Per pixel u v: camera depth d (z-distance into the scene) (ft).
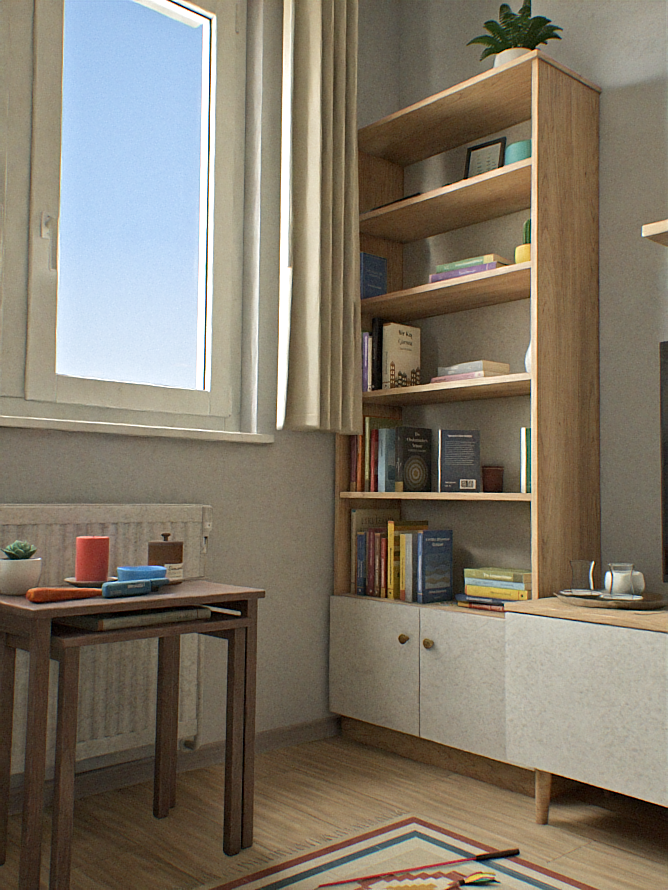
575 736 6.204
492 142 8.488
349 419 8.315
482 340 8.875
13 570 5.770
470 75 9.238
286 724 8.553
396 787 7.379
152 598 5.657
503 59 8.053
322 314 8.232
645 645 5.849
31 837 5.080
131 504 7.136
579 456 7.618
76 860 5.888
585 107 7.887
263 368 8.531
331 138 8.295
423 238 9.542
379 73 9.805
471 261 8.131
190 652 7.470
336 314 8.323
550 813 6.843
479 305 8.823
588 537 7.662
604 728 6.042
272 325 8.629
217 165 8.503
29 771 5.095
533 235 7.336
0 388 7.052
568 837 6.374
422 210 8.615
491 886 5.520
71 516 6.773
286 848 6.096
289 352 8.213
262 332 8.540
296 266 8.235
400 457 8.517
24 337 7.202
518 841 6.281
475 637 7.495
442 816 6.735
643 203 7.685
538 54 7.380
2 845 5.815
